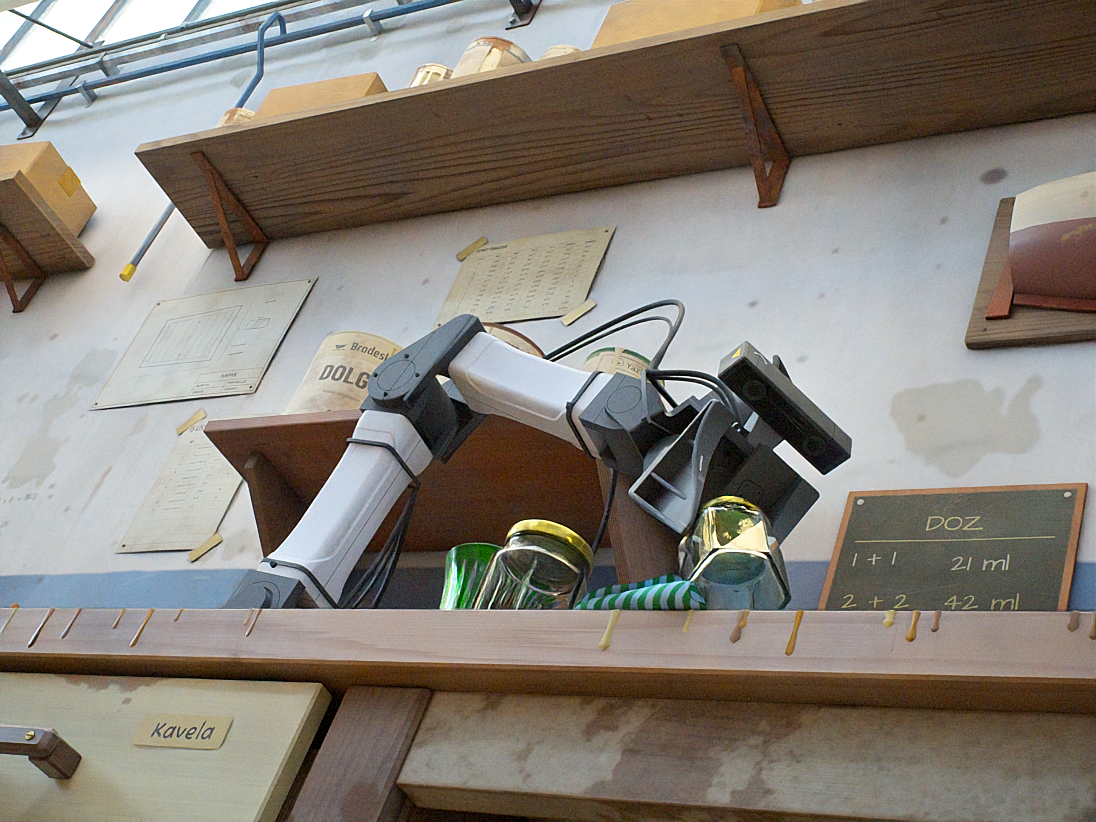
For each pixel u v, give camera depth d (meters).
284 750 1.081
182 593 2.622
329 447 2.288
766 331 2.417
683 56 2.588
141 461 2.944
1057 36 2.342
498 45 2.950
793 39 2.495
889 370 2.246
